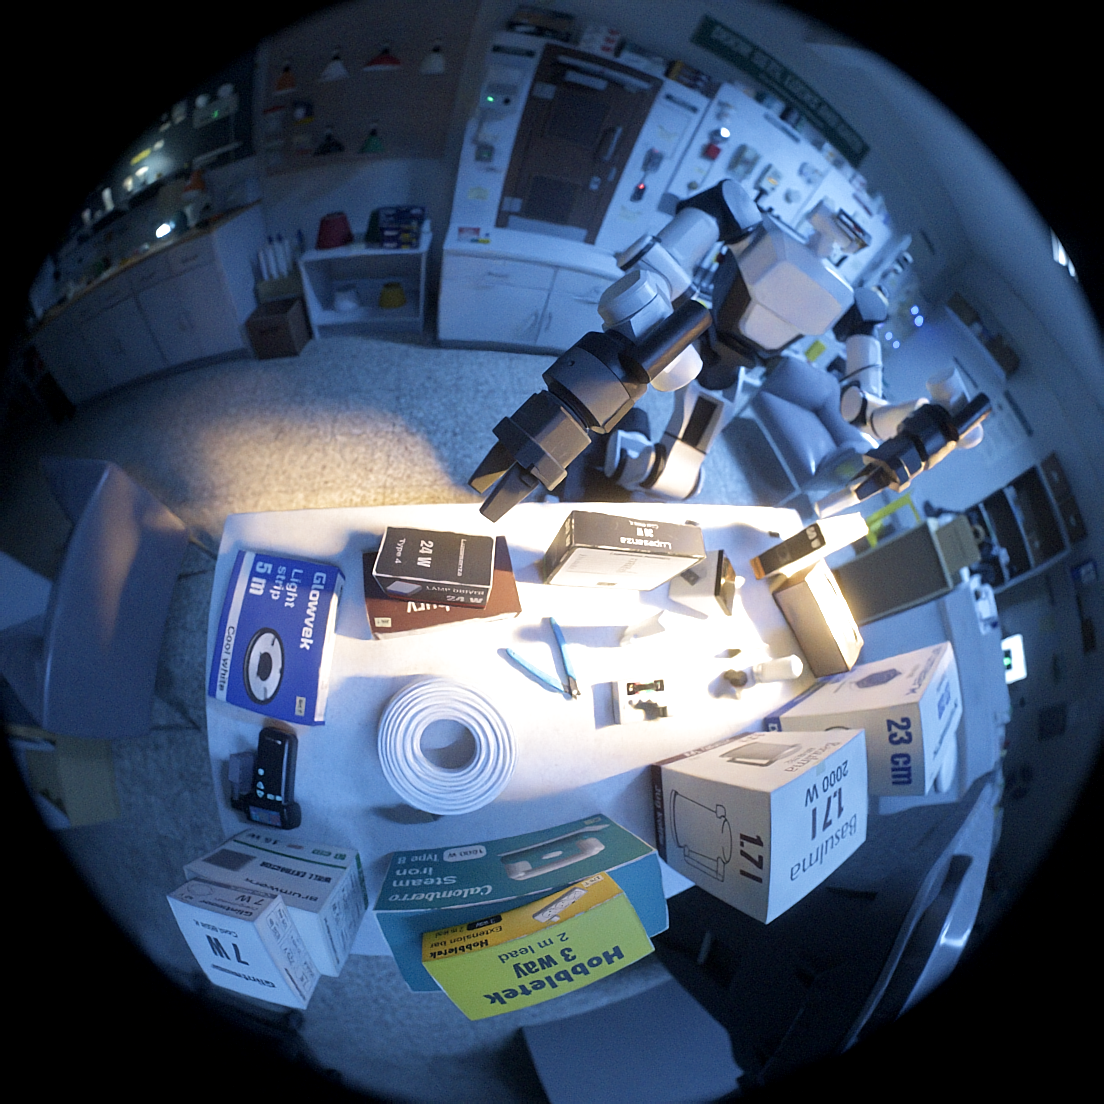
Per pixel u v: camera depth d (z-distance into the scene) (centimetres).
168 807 46.3
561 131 87.2
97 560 31.4
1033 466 92.3
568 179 114.2
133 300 54.7
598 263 141.1
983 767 56.4
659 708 46.5
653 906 21.7
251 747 28.4
